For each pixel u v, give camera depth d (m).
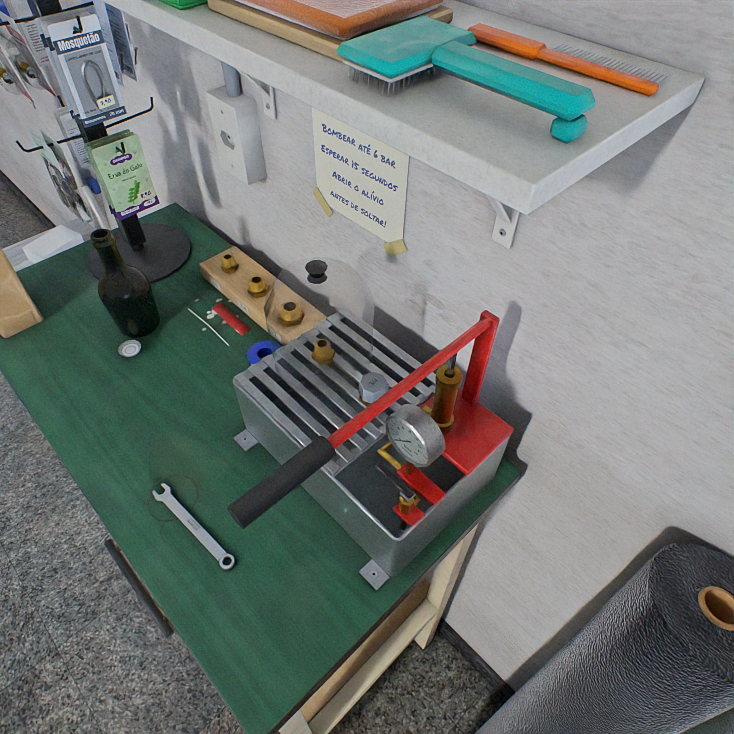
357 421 0.466
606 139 0.301
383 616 0.612
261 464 0.734
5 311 0.860
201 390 0.817
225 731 1.287
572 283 0.531
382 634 1.095
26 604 1.472
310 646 0.588
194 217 1.110
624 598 0.572
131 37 0.939
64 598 1.482
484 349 0.580
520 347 0.635
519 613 1.030
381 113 0.320
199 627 0.600
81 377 0.832
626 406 0.564
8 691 1.338
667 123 0.394
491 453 0.621
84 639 1.416
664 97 0.336
